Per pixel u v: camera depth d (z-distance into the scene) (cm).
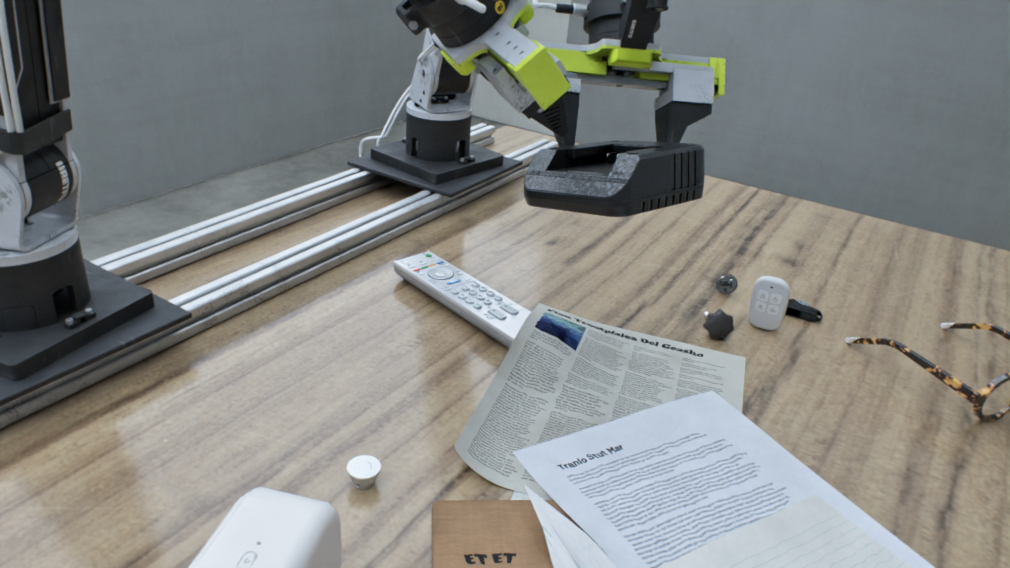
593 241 98.0
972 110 314.2
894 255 100.7
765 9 345.2
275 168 354.4
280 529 41.1
